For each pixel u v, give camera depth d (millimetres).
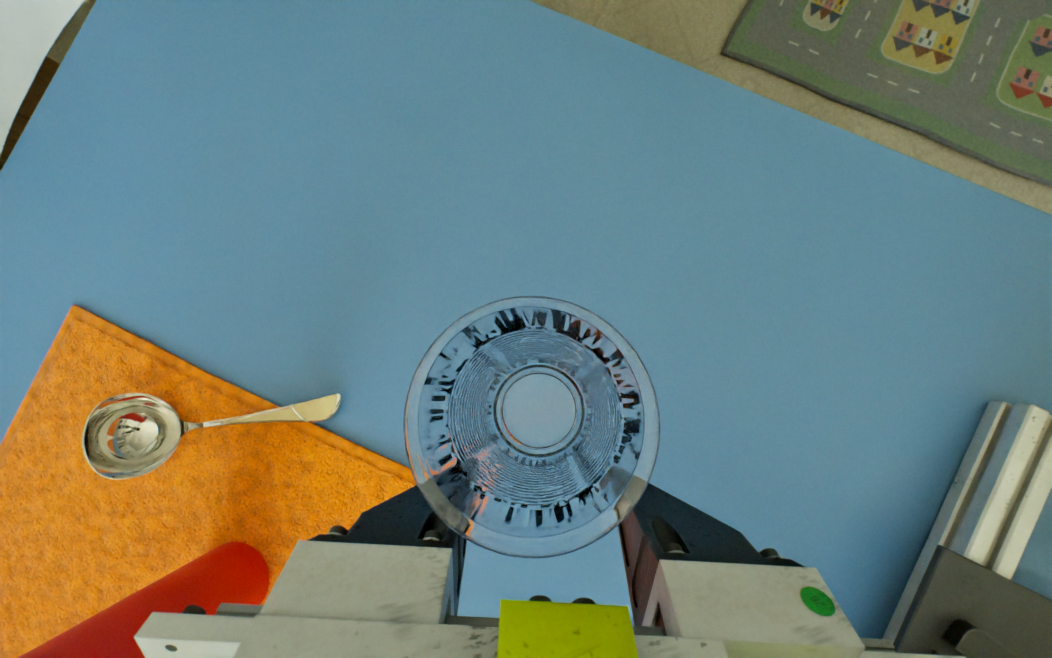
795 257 333
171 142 378
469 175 356
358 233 359
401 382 347
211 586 289
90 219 377
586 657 89
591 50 357
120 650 227
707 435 327
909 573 310
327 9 377
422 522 137
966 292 322
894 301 325
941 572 276
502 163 355
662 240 341
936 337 321
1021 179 1104
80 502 354
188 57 383
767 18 1174
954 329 321
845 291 328
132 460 336
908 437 317
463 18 367
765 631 105
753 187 339
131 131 381
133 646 232
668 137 347
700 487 325
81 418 360
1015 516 282
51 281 375
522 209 351
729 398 328
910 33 1147
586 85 355
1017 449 284
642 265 341
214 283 365
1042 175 1093
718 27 1190
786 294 331
